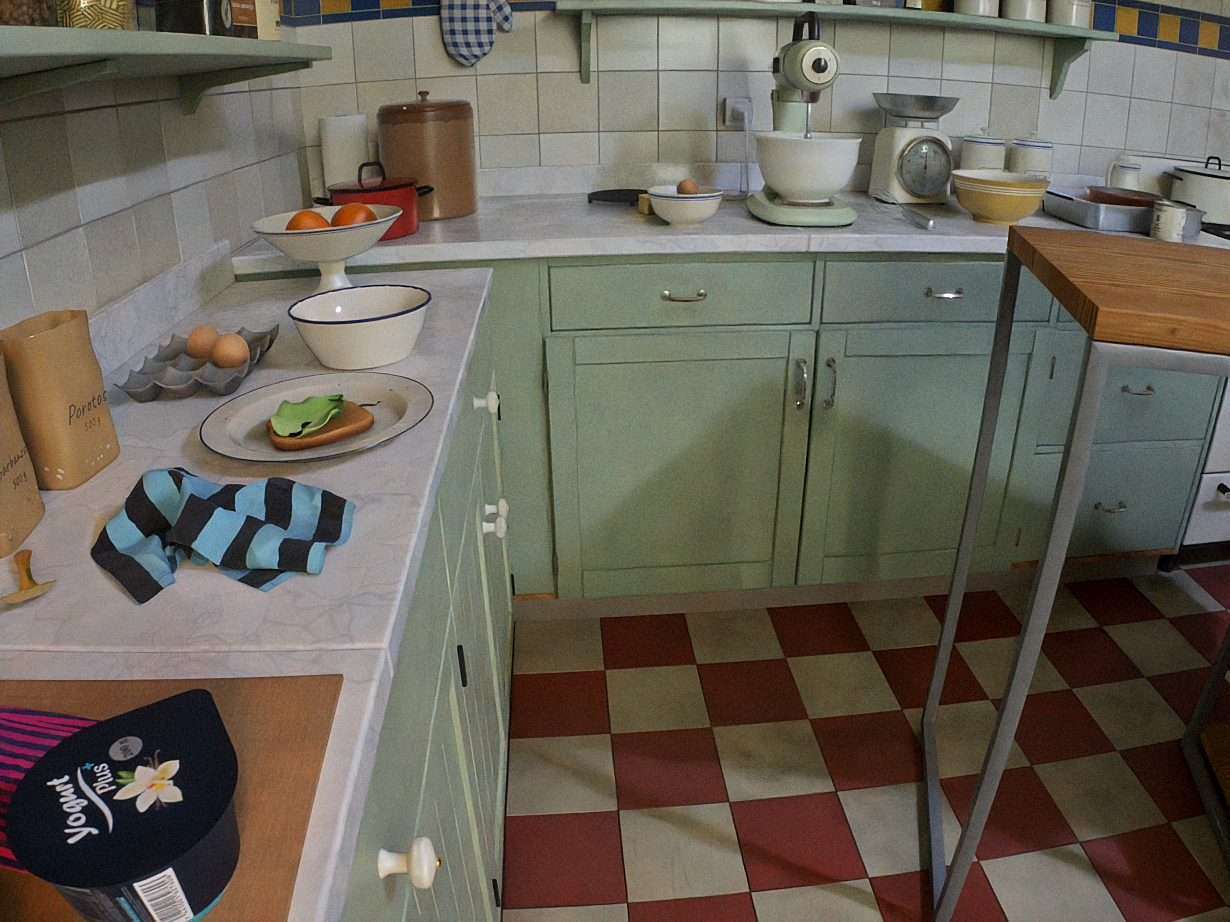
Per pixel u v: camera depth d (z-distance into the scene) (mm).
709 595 1995
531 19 1946
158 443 820
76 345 716
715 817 1447
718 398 1707
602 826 1433
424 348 1082
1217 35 2030
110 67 661
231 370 961
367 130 2027
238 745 434
